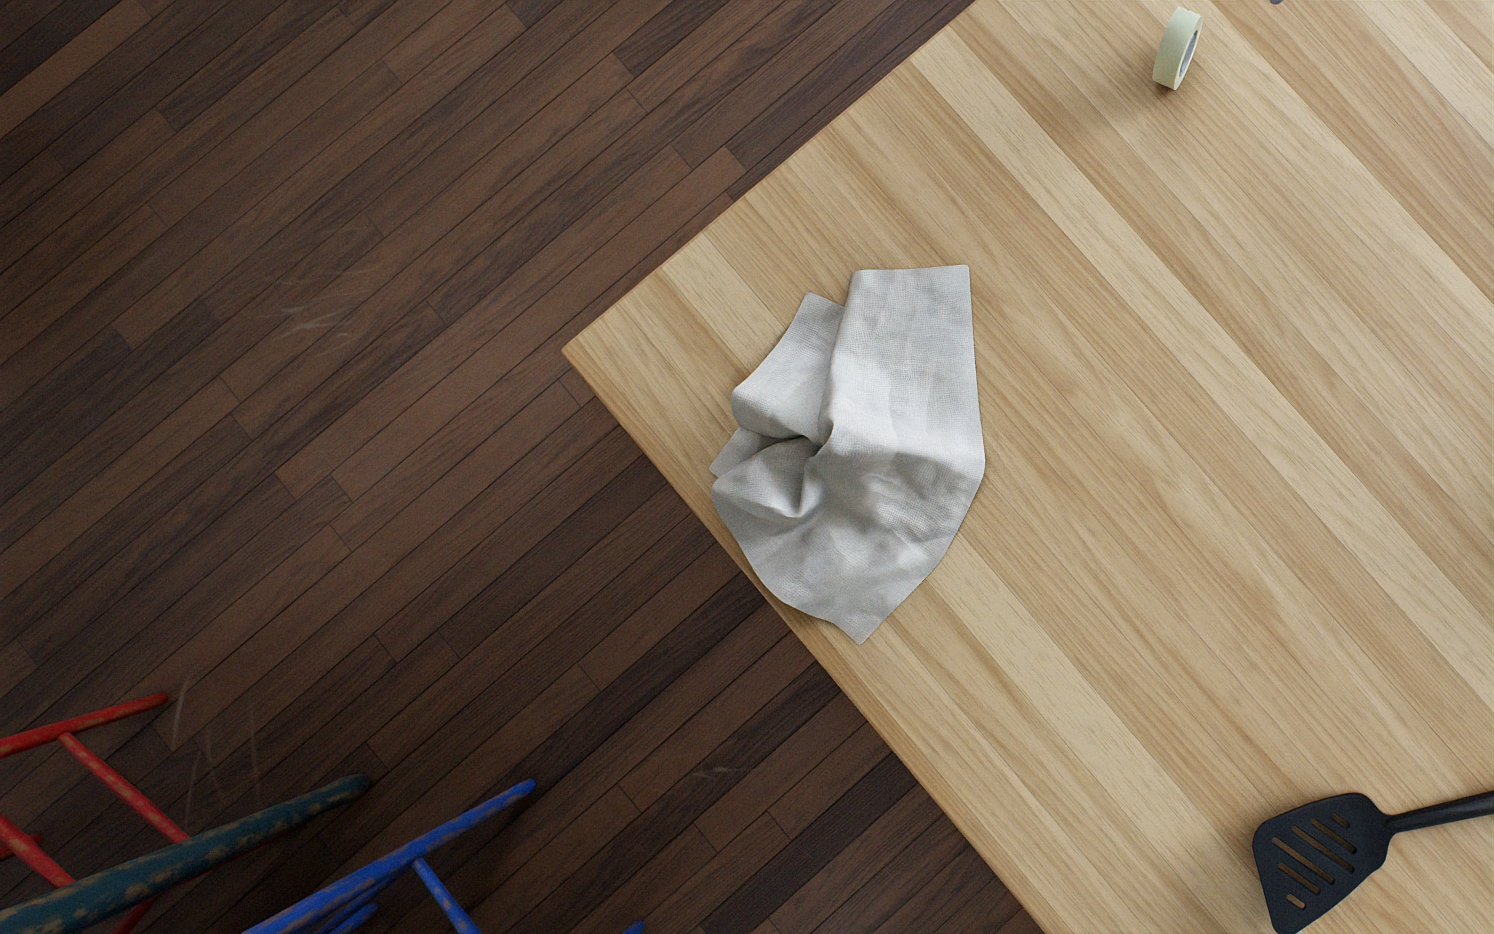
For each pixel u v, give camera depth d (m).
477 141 1.428
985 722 0.510
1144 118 0.539
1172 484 0.521
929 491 0.513
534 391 1.394
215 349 1.402
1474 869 0.502
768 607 1.364
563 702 1.354
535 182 1.422
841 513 0.519
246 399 1.396
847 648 0.514
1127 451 0.523
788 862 1.333
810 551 0.508
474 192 1.421
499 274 1.410
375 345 1.401
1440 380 0.525
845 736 1.348
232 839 1.133
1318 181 0.535
